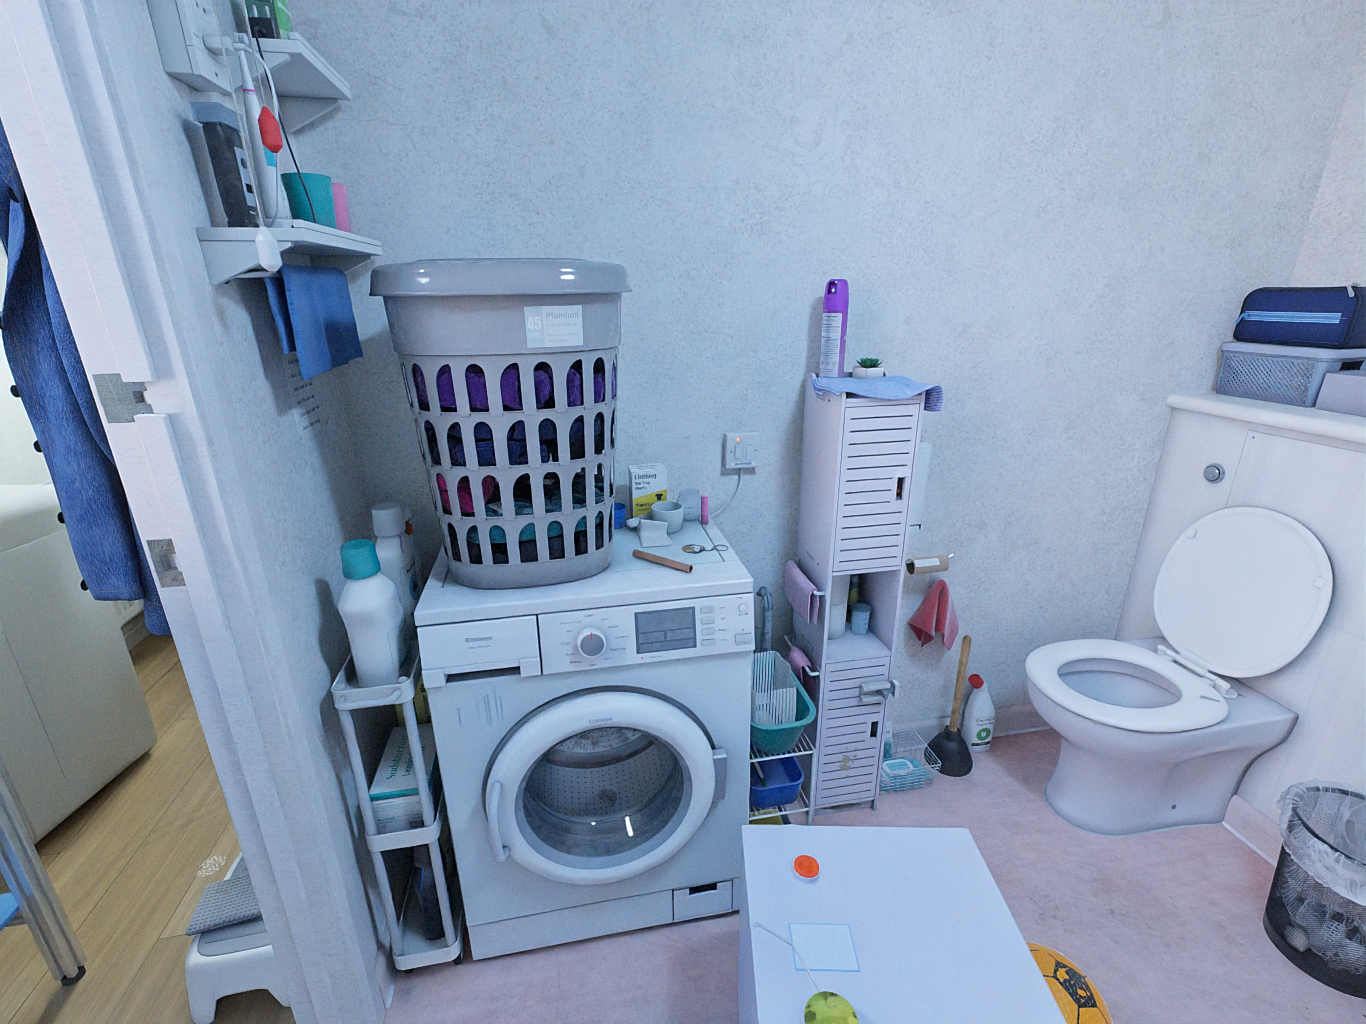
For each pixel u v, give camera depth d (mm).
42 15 638
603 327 1016
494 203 1265
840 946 932
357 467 1380
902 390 1326
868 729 1616
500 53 1186
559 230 1303
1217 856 1570
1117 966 1323
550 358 983
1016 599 1847
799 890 1020
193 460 807
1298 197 1588
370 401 1344
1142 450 1755
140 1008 1277
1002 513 1739
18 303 835
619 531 1391
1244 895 1471
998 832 1644
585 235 1315
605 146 1268
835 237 1411
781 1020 842
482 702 1124
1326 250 1583
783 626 1728
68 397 868
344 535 1269
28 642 1594
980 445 1655
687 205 1332
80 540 911
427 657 1073
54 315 819
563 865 1231
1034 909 1443
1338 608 1392
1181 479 1717
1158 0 1373
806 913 983
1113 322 1608
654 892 1359
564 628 1108
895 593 1505
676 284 1381
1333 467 1381
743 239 1376
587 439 1062
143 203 716
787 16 1253
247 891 1338
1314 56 1477
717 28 1238
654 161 1294
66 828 1708
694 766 1205
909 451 1374
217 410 813
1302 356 1488
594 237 1320
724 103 1283
